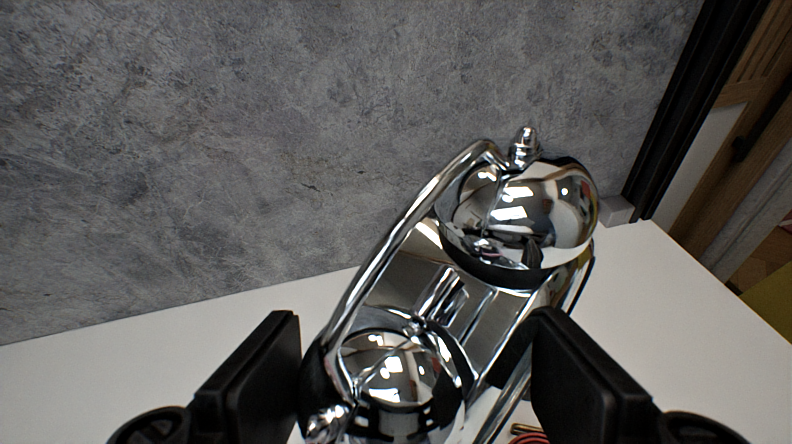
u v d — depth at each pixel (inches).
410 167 17.97
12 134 13.32
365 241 20.89
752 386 14.93
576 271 4.16
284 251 20.13
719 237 37.42
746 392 14.79
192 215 17.30
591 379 2.63
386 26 13.40
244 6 12.10
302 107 14.82
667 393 15.08
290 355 3.71
